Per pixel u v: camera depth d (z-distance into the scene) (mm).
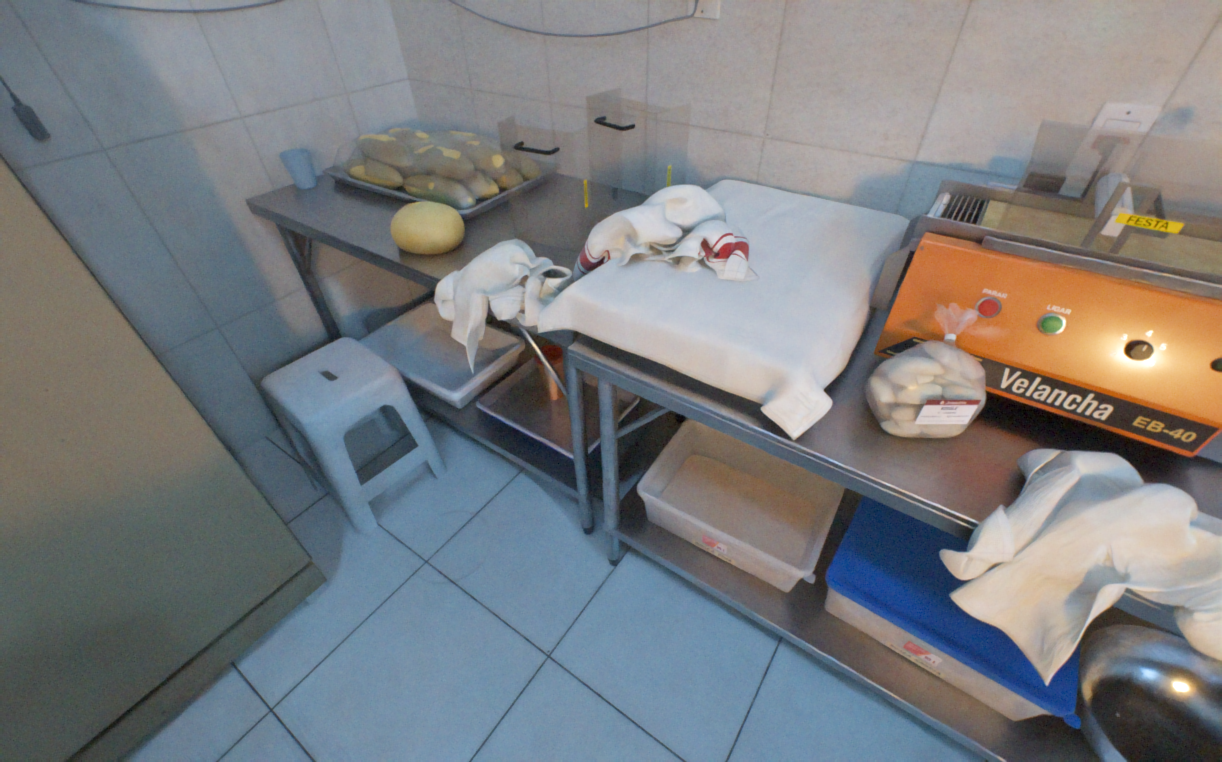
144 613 998
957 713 977
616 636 1290
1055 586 623
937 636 945
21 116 1086
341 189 1529
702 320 807
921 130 1033
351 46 1592
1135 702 983
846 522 1294
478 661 1252
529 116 1569
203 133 1375
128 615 975
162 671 1071
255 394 1745
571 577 1411
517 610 1344
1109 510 566
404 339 1875
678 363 837
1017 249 702
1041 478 636
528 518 1555
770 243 988
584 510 1419
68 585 877
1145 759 916
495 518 1557
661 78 1274
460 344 1877
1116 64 837
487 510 1579
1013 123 949
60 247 719
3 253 678
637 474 1673
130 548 935
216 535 1058
